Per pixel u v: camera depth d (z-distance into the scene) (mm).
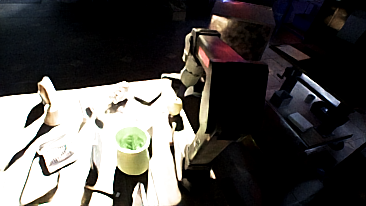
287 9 3209
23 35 2680
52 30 2867
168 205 556
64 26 2998
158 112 816
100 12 3544
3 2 3431
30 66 2198
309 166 1596
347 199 1423
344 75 1386
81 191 560
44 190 553
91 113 776
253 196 1372
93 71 2243
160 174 620
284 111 1731
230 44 1626
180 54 2720
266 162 1584
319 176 1538
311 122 1662
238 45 1613
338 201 1406
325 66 1457
